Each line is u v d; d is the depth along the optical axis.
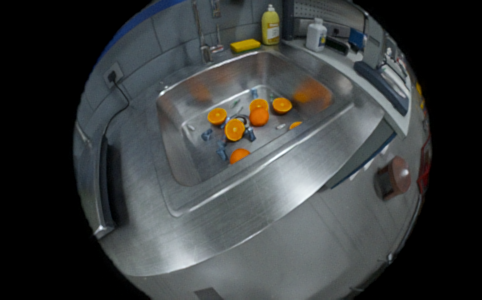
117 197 0.243
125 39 0.215
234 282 0.779
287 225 0.999
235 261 0.877
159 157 0.290
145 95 0.432
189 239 0.208
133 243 0.189
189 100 0.509
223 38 0.487
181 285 0.720
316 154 0.275
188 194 0.248
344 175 0.786
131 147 0.315
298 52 0.504
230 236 0.212
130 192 0.251
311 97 0.453
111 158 0.303
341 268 0.735
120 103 0.404
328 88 0.373
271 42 0.531
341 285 0.623
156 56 0.383
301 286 0.715
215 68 0.473
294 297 0.658
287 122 0.531
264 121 0.503
